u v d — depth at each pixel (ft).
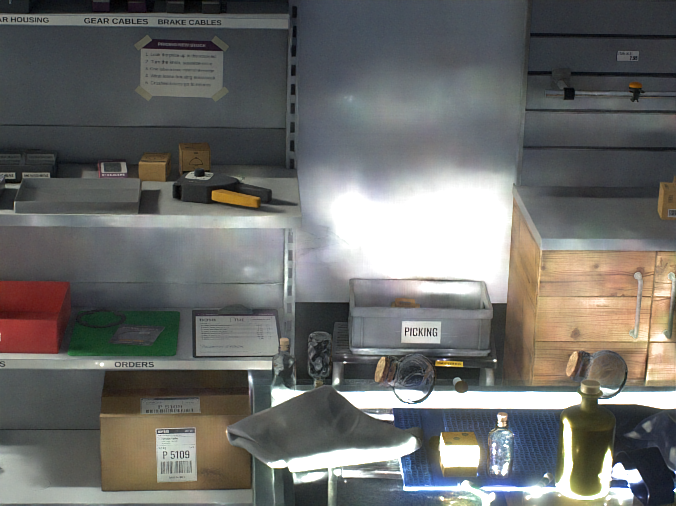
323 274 14.924
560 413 9.031
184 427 13.911
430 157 14.626
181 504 13.890
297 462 8.331
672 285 13.414
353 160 14.597
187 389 14.367
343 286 14.971
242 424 8.726
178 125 14.302
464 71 14.393
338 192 14.684
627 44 14.277
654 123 14.517
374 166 14.625
